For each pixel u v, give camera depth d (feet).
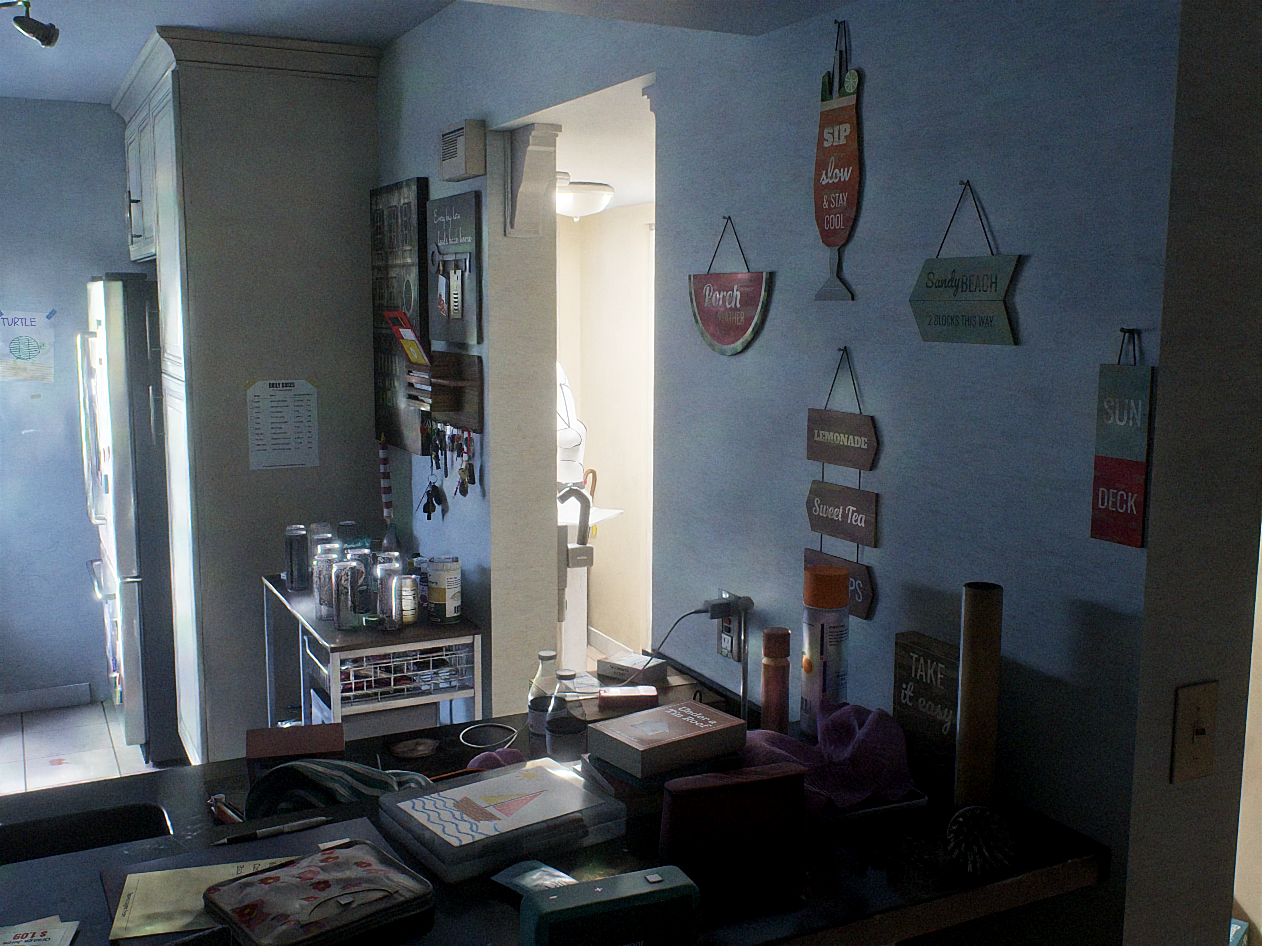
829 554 6.114
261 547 12.734
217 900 4.020
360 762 6.683
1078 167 4.585
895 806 4.923
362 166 12.730
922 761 5.275
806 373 6.212
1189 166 4.263
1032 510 4.889
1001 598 4.837
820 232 6.011
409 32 11.668
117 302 13.710
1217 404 4.481
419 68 11.461
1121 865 4.589
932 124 5.280
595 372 19.204
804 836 4.598
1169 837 4.656
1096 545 4.610
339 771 5.532
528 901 3.759
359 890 4.050
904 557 5.609
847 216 5.814
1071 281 4.645
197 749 13.054
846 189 5.809
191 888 4.220
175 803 6.213
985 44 4.974
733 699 6.893
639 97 8.382
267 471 12.667
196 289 12.134
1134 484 4.417
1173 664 4.545
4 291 15.832
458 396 10.859
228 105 12.062
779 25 6.184
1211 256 4.370
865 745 4.992
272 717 12.659
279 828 4.675
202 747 12.727
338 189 12.647
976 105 5.039
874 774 4.955
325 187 12.585
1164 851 4.653
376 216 12.606
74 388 16.348
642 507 18.095
